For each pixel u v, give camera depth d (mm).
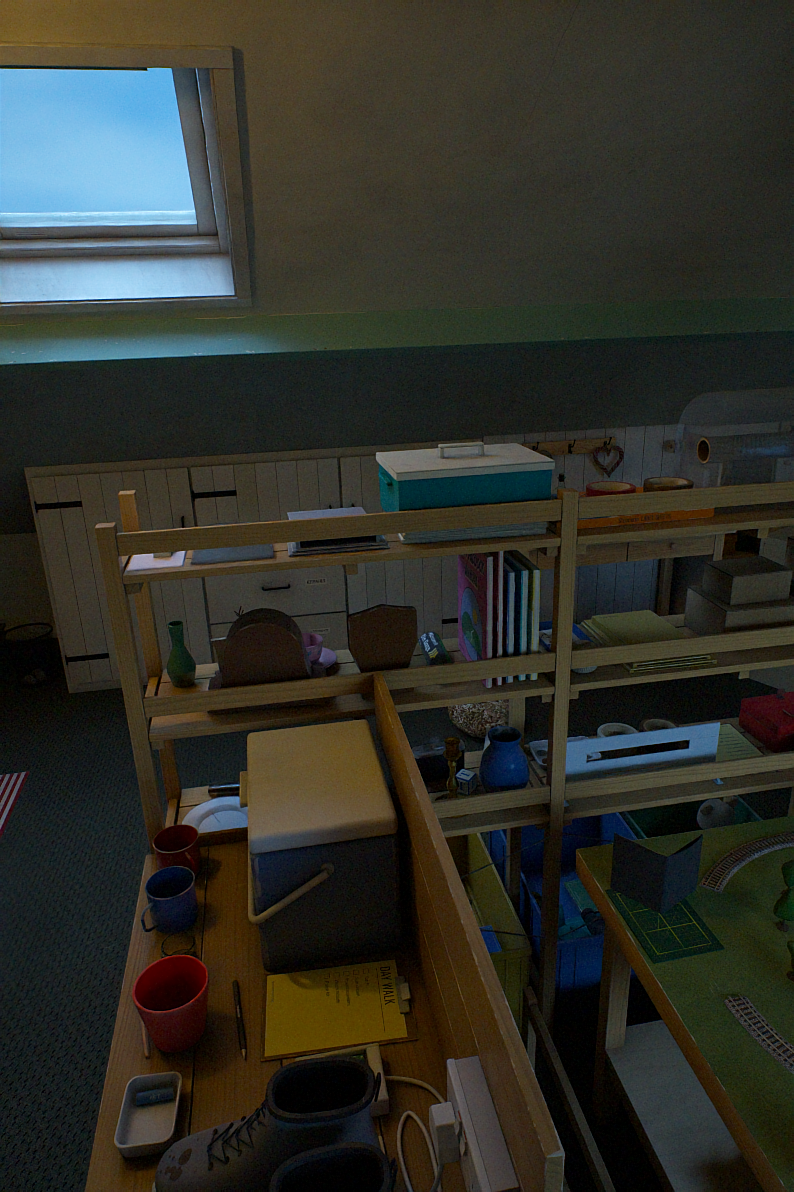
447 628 4174
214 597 3881
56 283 2409
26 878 2638
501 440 3893
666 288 2768
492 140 1990
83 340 2507
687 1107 1573
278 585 3921
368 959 1302
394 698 1594
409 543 1504
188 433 3420
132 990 1140
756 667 1697
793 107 2010
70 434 3287
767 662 1698
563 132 1994
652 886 1408
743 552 4435
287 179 2032
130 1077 1114
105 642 3856
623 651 1623
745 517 1605
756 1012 1212
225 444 3580
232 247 2249
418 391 3305
